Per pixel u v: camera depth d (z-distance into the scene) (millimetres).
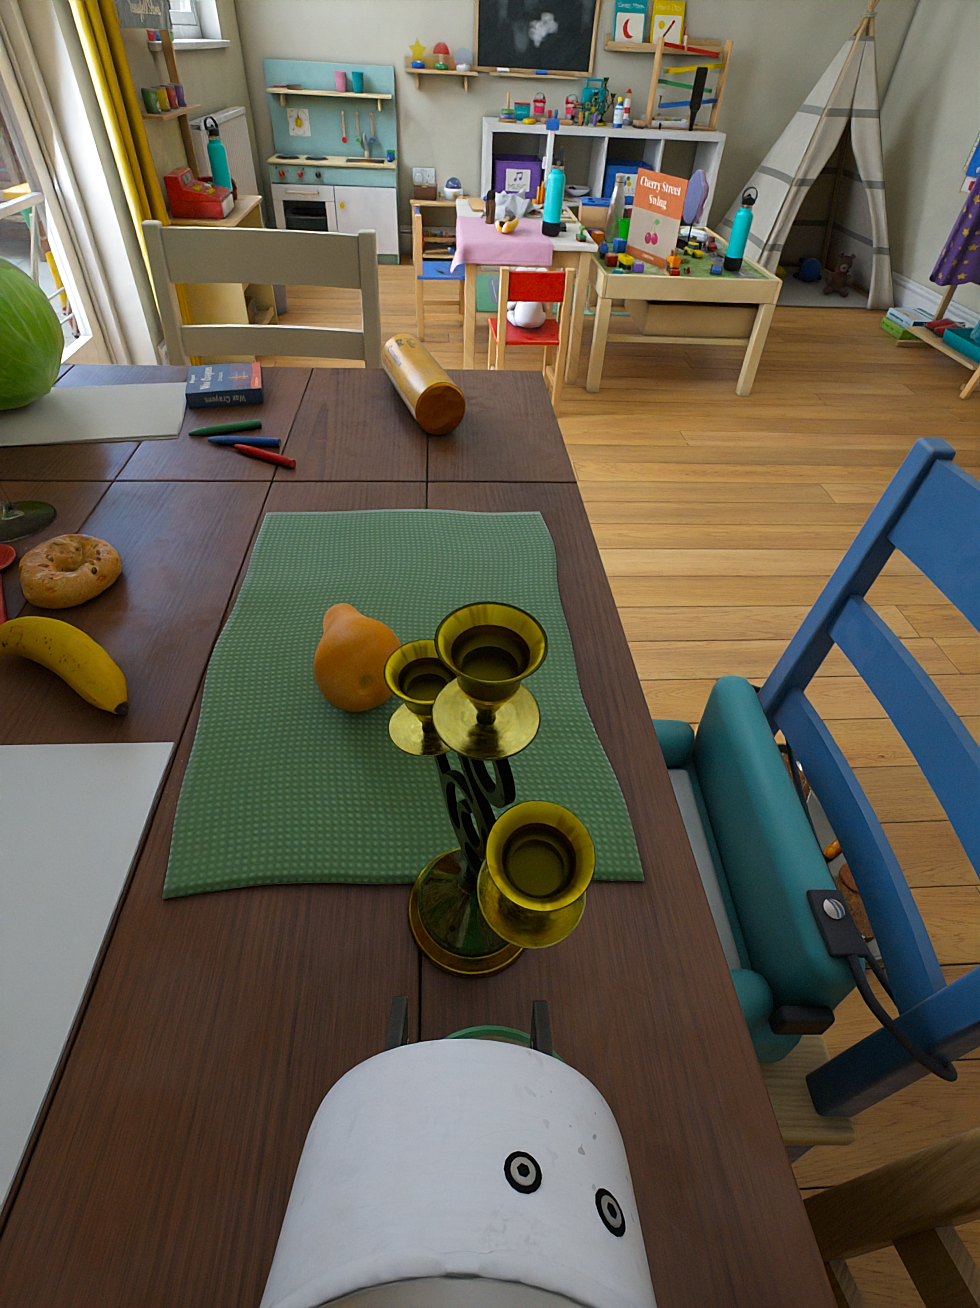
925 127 3908
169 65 2716
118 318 2554
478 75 4045
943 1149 380
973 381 3014
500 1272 98
